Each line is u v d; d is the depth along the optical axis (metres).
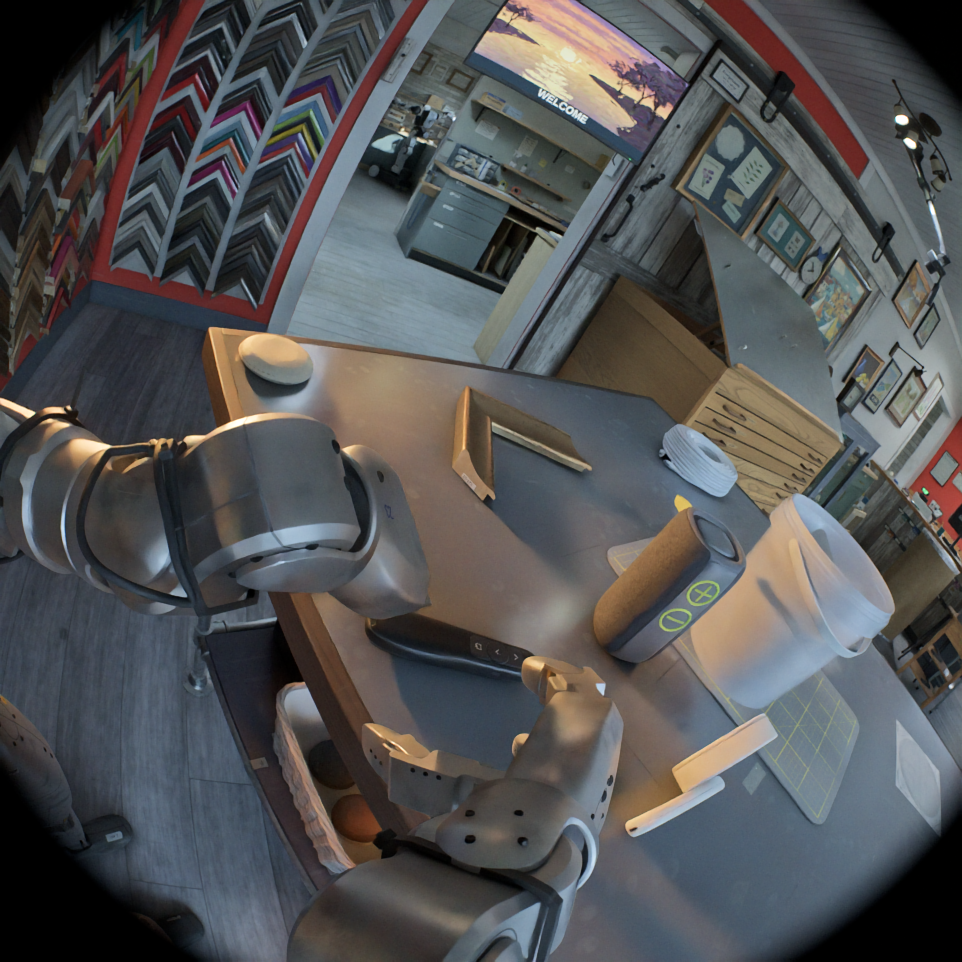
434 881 0.103
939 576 3.096
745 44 1.721
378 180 7.580
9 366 1.033
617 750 0.211
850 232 2.582
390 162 7.952
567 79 1.615
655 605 0.428
